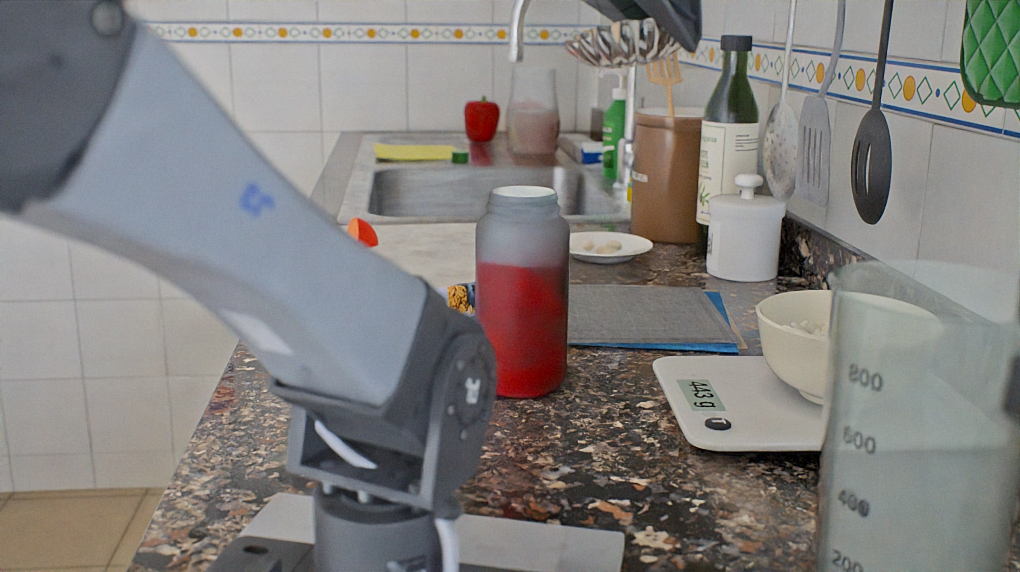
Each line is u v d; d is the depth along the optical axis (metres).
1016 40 0.630
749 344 0.894
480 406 0.449
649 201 1.268
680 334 0.909
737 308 1.001
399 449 0.438
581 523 0.582
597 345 0.881
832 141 1.056
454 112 2.347
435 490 0.420
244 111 2.296
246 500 0.603
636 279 1.102
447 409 0.421
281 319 0.346
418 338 0.398
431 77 2.320
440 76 2.321
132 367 2.430
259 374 0.808
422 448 0.425
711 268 1.118
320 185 1.644
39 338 2.387
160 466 2.505
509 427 0.713
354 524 0.425
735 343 0.890
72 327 2.388
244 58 2.265
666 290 1.049
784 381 0.714
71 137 0.233
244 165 0.296
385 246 1.191
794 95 1.157
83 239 0.296
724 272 1.103
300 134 2.323
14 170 0.221
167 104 0.266
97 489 2.506
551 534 0.545
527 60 2.332
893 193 0.924
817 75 1.087
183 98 0.271
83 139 0.236
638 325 0.933
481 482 0.630
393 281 0.380
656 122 1.235
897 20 0.910
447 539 0.428
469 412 0.440
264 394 0.767
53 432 2.453
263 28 2.251
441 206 1.841
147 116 0.260
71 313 2.379
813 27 1.099
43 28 0.222
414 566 0.434
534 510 0.596
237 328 0.373
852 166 0.848
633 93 1.583
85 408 2.445
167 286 2.386
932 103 0.849
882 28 0.808
